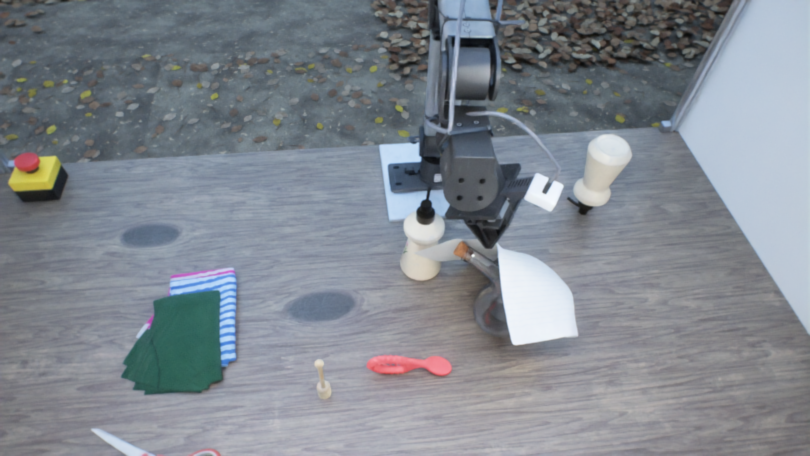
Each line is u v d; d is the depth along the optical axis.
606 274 0.994
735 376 0.878
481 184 0.587
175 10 3.389
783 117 0.946
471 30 0.621
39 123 2.530
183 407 0.824
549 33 3.114
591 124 2.628
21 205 1.058
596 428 0.821
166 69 2.800
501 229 0.749
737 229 1.067
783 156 0.953
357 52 2.944
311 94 2.715
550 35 3.092
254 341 0.894
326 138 2.520
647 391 0.859
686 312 0.949
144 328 0.901
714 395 0.858
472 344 0.900
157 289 0.950
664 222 1.074
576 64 2.927
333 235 1.033
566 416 0.831
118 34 3.095
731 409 0.845
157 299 0.910
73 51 2.916
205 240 1.018
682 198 1.114
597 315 0.940
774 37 0.953
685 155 1.193
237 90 2.718
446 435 0.808
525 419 0.826
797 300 0.947
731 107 1.068
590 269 1.000
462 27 0.626
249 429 0.806
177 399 0.831
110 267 0.975
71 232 1.021
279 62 2.868
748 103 1.024
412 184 1.092
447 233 1.043
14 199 1.067
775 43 0.952
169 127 2.538
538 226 1.059
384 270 0.986
